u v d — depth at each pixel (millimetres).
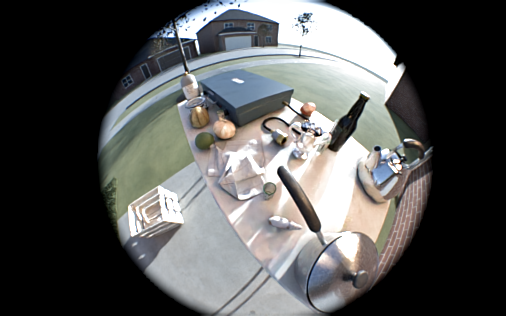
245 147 376
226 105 405
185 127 445
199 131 427
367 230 219
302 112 477
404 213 617
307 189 301
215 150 368
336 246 140
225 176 275
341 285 90
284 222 216
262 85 465
